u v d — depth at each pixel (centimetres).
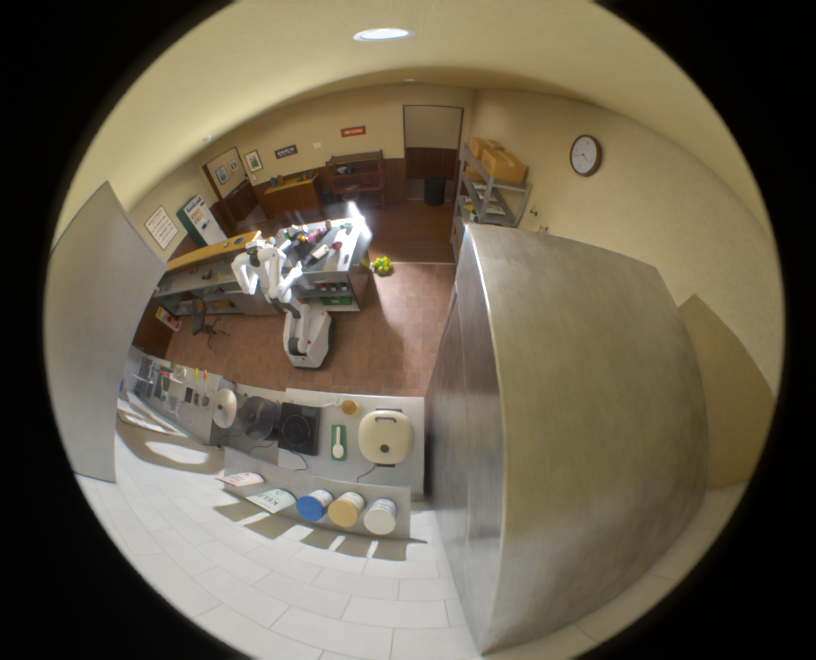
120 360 18.7
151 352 186.1
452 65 51.2
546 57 15.1
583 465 17.2
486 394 27.4
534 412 21.4
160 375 128.9
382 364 231.4
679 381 20.0
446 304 269.5
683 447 12.8
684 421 15.4
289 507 52.2
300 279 195.5
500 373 23.9
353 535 48.6
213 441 109.1
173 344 235.6
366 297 275.4
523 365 24.3
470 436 33.5
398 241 330.2
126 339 22.0
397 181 353.9
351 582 22.5
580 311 28.3
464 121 239.1
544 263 33.3
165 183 146.5
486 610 8.1
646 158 28.8
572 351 25.0
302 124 224.2
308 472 105.6
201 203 249.2
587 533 11.8
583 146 60.6
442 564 32.9
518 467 18.4
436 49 28.5
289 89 60.6
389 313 263.2
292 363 213.9
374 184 342.4
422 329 252.3
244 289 143.6
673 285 34.8
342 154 293.8
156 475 23.1
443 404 70.3
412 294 277.2
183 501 23.1
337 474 106.7
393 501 57.2
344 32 11.9
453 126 329.0
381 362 232.5
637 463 15.2
